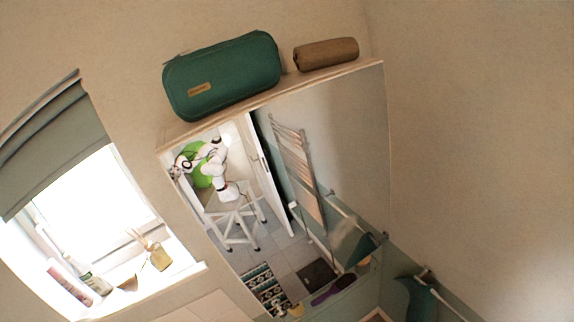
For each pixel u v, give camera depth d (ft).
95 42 1.026
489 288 1.783
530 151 1.071
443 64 1.460
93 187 1.935
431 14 1.305
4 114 0.762
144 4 1.090
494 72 1.109
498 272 1.629
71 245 1.955
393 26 1.677
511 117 1.130
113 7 0.988
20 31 0.631
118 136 1.364
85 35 0.965
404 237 3.027
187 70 1.103
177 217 1.837
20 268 1.163
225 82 1.225
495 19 0.904
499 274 1.620
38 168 1.256
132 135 1.417
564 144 0.799
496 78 1.116
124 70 1.217
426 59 1.577
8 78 0.700
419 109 1.910
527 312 1.298
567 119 0.730
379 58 2.031
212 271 2.246
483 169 1.523
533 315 1.221
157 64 1.318
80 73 1.131
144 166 1.545
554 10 0.515
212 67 1.158
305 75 1.562
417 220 2.620
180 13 1.240
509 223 1.409
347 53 1.546
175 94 1.141
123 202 2.176
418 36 1.522
